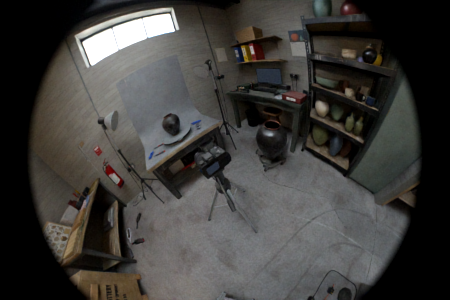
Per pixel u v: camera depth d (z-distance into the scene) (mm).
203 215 1115
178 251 786
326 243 456
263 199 1103
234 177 1416
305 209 841
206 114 1841
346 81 464
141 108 1091
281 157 1339
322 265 319
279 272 458
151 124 1287
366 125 498
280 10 428
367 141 458
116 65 547
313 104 1178
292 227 764
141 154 1368
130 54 596
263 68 1368
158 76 1032
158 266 602
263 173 1350
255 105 2255
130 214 1183
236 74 1801
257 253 682
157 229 1003
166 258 702
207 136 1243
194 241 883
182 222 1073
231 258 695
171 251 781
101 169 888
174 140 1065
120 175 1178
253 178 1337
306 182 1060
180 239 905
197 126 1182
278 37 745
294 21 460
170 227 1028
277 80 1347
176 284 456
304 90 1132
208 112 1847
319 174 1053
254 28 798
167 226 1039
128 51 550
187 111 1521
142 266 553
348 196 636
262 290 360
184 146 1071
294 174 1200
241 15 795
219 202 1205
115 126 752
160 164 968
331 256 331
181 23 703
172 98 1330
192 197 1320
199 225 1027
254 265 590
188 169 1469
